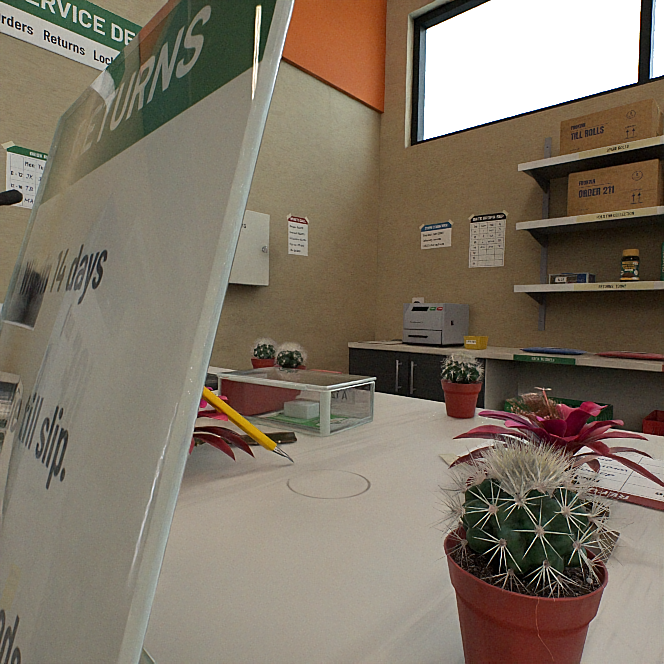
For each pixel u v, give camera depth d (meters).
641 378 2.176
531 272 2.518
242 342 2.405
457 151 2.799
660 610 0.219
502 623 0.153
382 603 0.220
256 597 0.223
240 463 0.423
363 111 3.041
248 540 0.279
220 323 2.303
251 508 0.325
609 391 2.265
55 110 1.738
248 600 0.220
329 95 2.803
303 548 0.271
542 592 0.154
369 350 2.703
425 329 2.788
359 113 3.012
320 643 0.192
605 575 0.159
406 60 3.032
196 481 0.375
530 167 2.225
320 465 0.422
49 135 1.727
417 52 3.057
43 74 1.704
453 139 2.816
